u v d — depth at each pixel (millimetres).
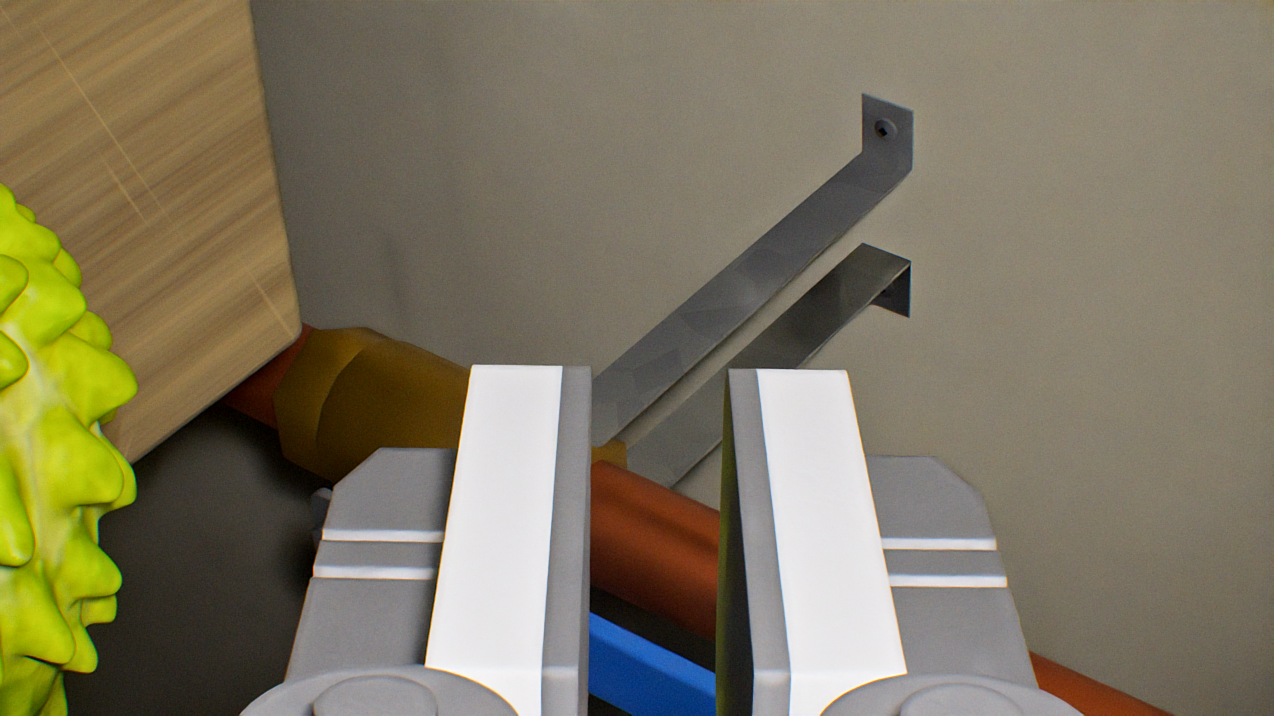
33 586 315
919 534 125
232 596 1012
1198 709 686
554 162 735
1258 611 651
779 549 115
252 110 456
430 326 820
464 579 112
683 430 611
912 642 115
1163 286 612
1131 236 610
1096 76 590
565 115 720
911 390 691
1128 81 585
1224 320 605
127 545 1049
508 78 727
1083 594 691
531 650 106
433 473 131
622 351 763
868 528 117
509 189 755
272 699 100
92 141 424
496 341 801
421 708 96
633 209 724
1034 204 625
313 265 844
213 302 466
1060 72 596
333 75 780
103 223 434
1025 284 642
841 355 701
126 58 424
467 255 786
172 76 435
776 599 110
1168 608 672
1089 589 688
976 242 645
